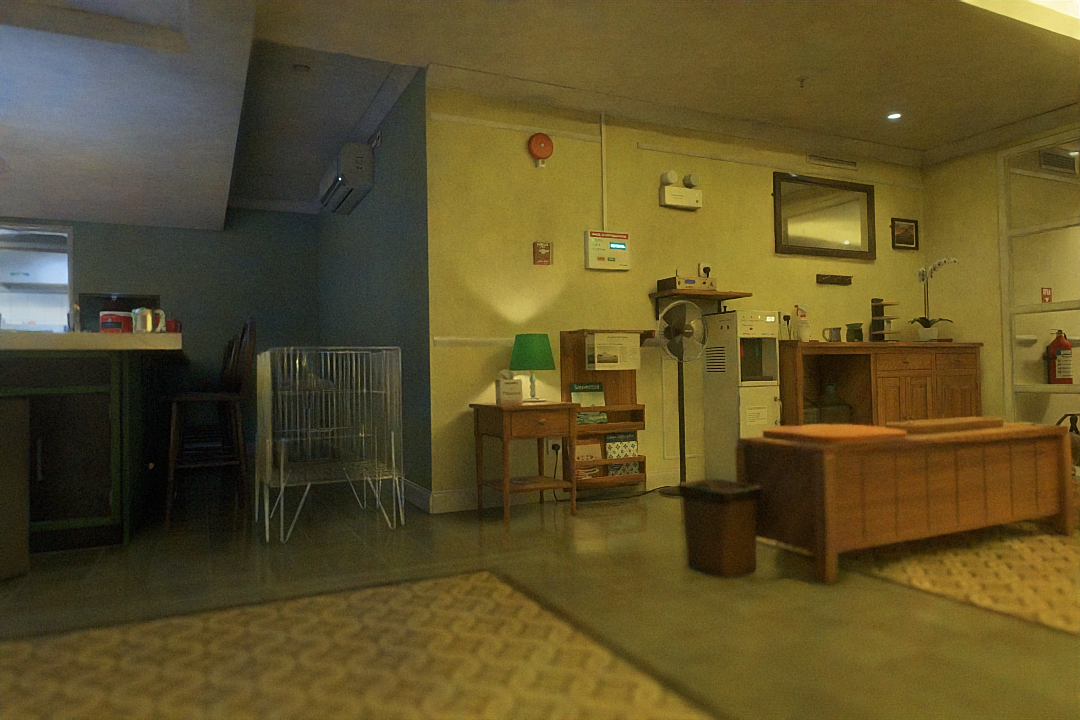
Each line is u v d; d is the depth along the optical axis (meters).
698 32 3.357
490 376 3.802
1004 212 4.848
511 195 3.886
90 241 6.222
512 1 3.045
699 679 1.617
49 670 1.740
